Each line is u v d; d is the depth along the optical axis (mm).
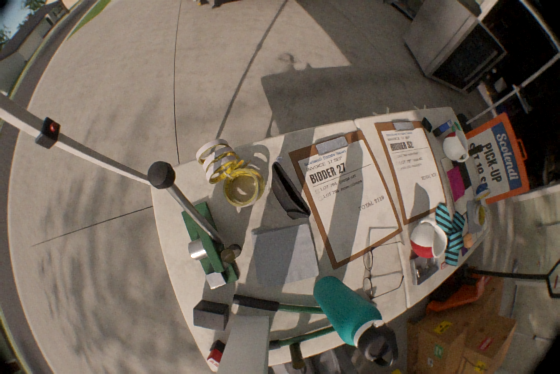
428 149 470
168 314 982
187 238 410
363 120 487
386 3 2003
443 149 464
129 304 971
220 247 375
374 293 385
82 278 970
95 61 1557
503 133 564
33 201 1077
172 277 387
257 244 402
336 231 415
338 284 325
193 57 1449
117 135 1265
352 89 1385
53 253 977
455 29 739
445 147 447
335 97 1357
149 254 1074
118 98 1358
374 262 404
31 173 1160
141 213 1134
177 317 982
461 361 418
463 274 797
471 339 468
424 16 1046
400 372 789
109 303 950
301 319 373
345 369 424
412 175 449
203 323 315
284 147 462
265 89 1356
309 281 395
